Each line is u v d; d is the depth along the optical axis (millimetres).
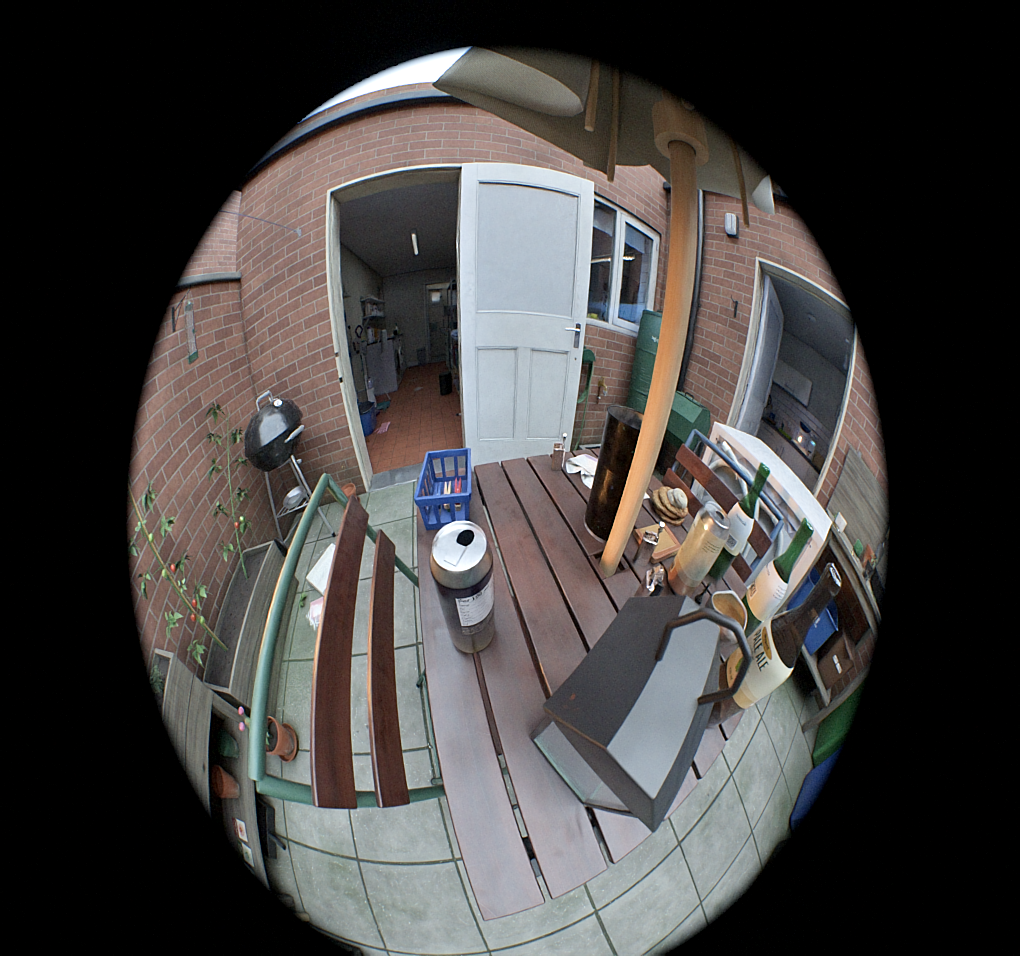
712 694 75
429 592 351
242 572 745
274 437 823
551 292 1370
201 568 424
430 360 6108
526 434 1822
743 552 542
